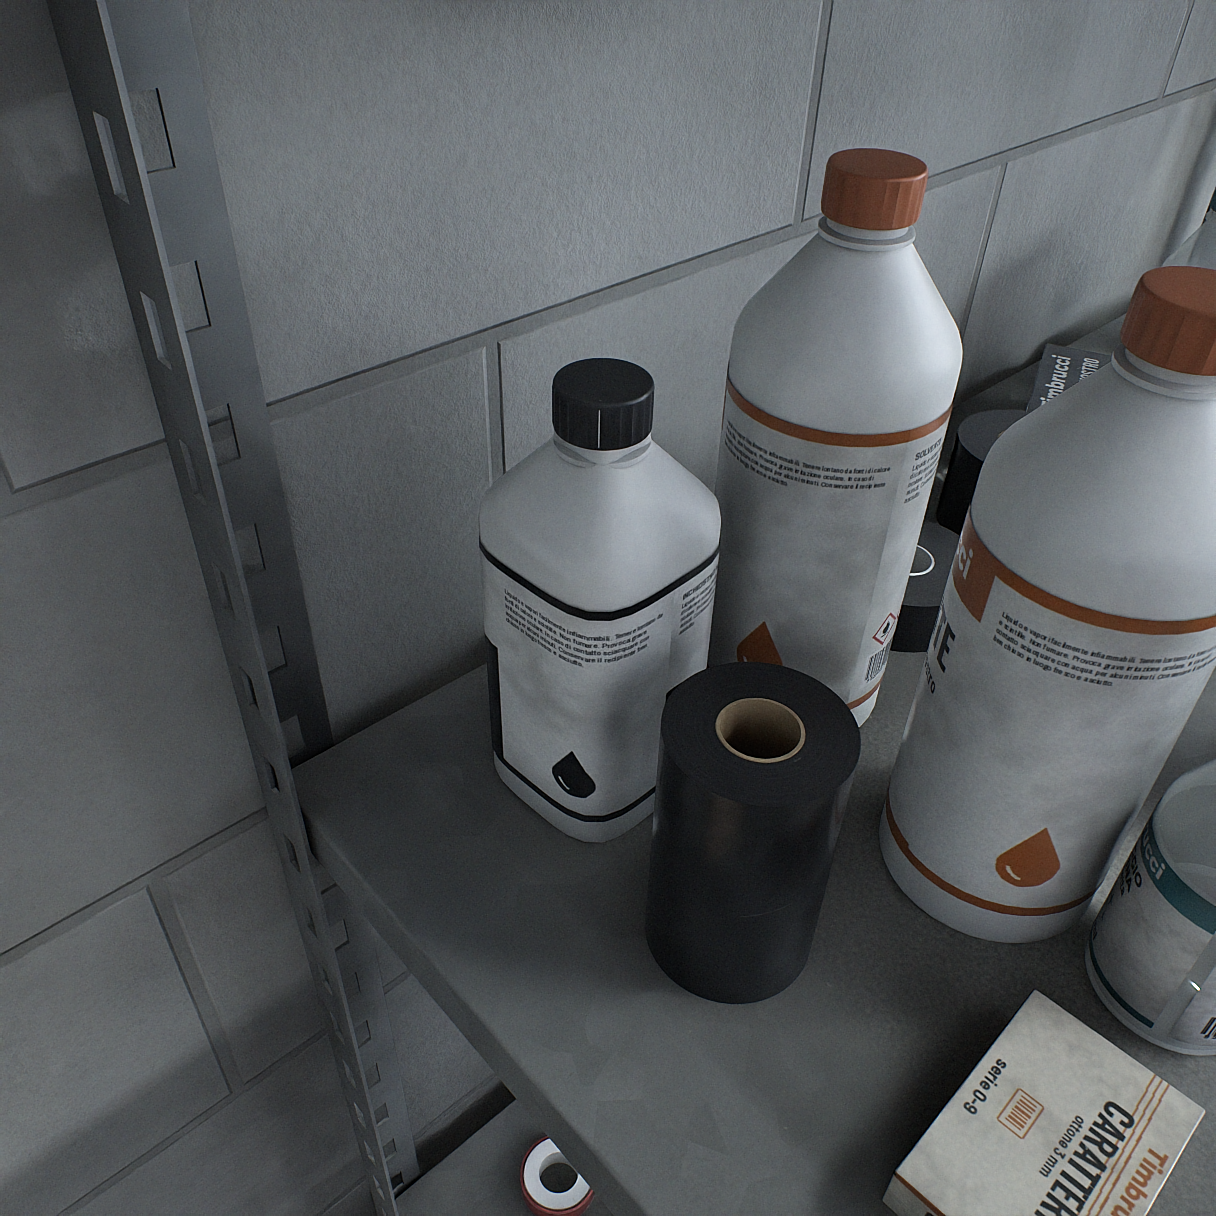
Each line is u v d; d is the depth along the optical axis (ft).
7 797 1.352
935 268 2.237
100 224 1.093
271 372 1.308
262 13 1.098
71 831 1.446
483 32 1.276
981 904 1.311
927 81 1.905
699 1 1.472
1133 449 0.977
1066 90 2.241
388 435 1.478
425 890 1.399
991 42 1.978
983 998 1.301
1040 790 1.172
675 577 1.237
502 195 1.410
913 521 1.389
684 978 1.287
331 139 1.214
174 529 1.325
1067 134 2.334
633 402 1.138
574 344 1.634
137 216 0.964
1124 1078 1.153
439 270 1.401
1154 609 1.002
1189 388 0.957
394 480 1.526
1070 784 1.157
